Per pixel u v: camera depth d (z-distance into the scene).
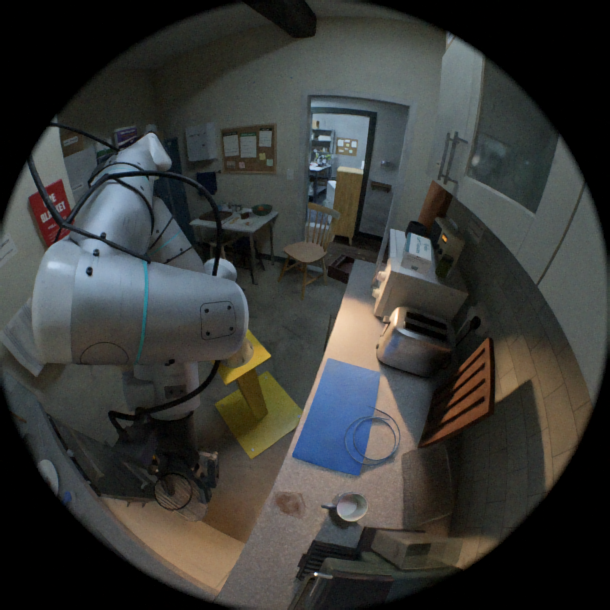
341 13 0.621
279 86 1.381
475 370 0.443
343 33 0.817
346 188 2.738
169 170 2.137
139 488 0.651
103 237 0.120
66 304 0.083
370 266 1.271
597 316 0.060
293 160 1.924
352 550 0.299
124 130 1.330
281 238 2.639
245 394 1.045
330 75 1.195
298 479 0.482
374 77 1.096
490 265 0.652
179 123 1.852
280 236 2.624
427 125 1.245
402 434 0.574
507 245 0.228
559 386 0.215
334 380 0.722
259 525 0.371
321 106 2.345
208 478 0.232
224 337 0.204
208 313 0.185
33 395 0.415
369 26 0.691
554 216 0.118
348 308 0.995
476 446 0.433
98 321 0.104
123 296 0.121
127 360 0.135
